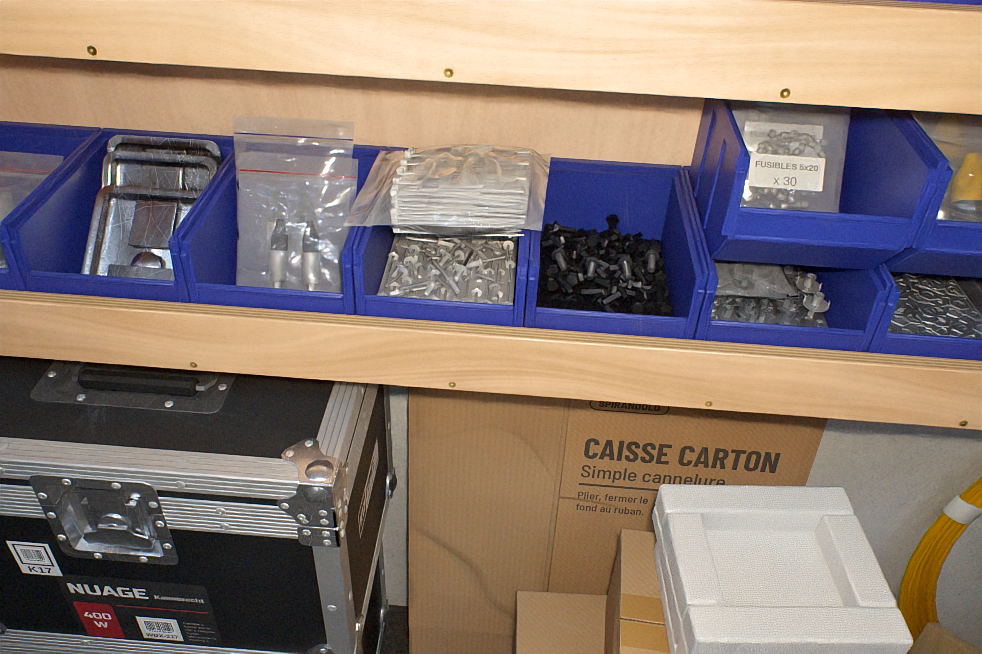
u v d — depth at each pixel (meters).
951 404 0.599
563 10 0.446
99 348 0.628
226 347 0.618
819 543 0.675
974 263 0.555
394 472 0.951
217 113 0.698
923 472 0.919
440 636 1.039
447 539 0.954
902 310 0.618
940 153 0.513
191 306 0.607
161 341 0.619
